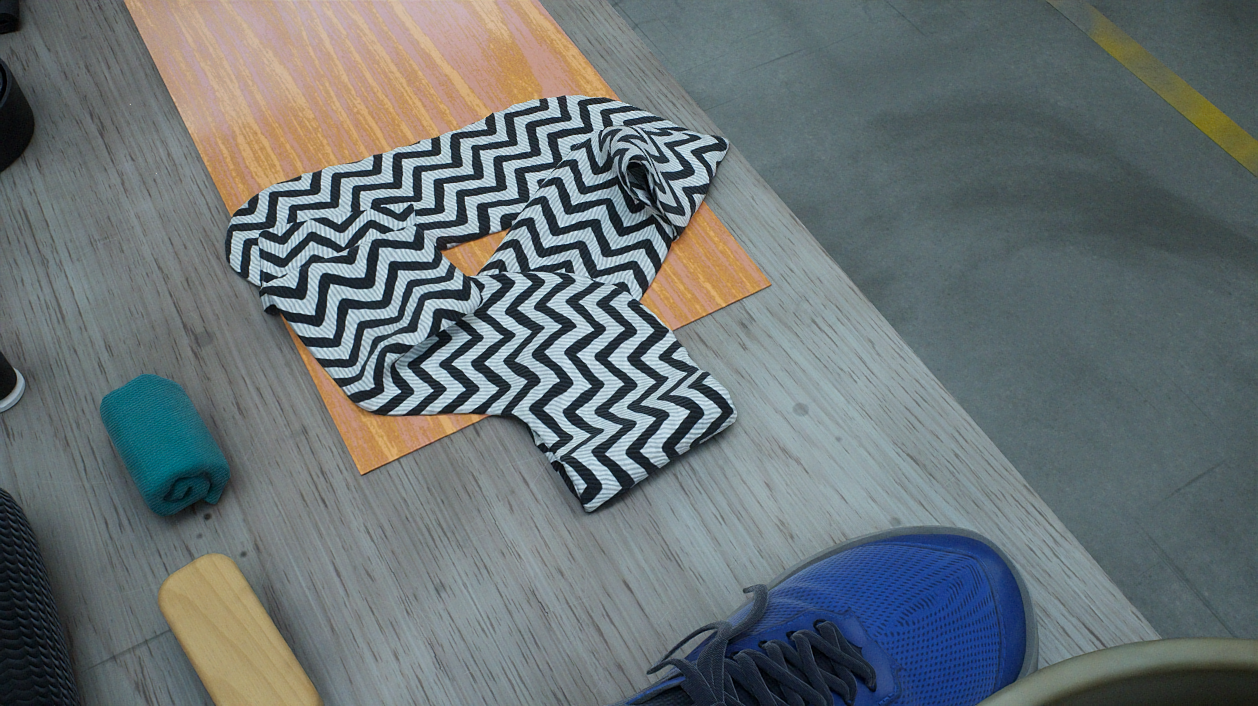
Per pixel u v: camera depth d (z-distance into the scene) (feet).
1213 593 4.844
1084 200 6.084
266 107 2.443
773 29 6.870
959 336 5.603
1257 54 6.706
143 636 1.794
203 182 2.332
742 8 6.980
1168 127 6.379
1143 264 5.838
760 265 2.192
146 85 2.495
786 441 1.976
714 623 1.583
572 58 2.515
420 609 1.814
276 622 1.805
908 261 5.867
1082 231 5.965
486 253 2.210
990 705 1.004
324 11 2.615
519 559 1.860
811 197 6.118
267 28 2.586
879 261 5.870
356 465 1.955
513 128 2.382
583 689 1.740
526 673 1.755
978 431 1.982
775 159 6.276
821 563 1.710
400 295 2.107
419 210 2.260
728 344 2.091
